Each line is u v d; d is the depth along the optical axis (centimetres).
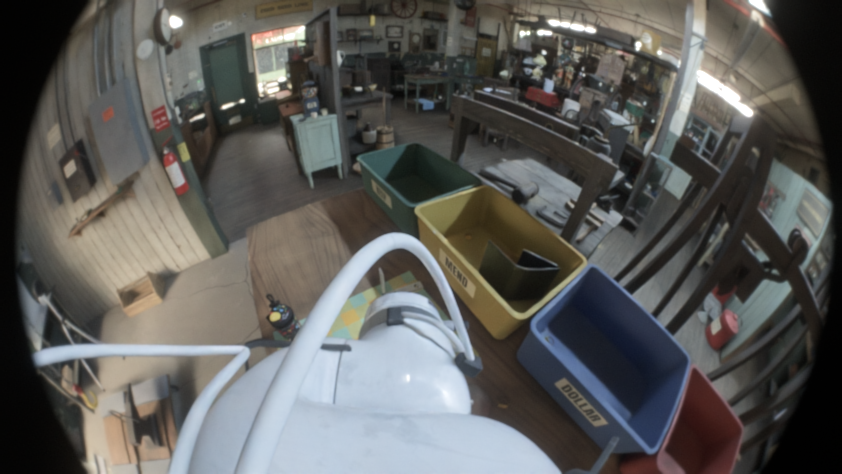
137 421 40.5
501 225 72.3
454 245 72.1
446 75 454.6
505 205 68.8
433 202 63.9
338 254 67.7
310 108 209.3
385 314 18.2
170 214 125.1
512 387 43.1
